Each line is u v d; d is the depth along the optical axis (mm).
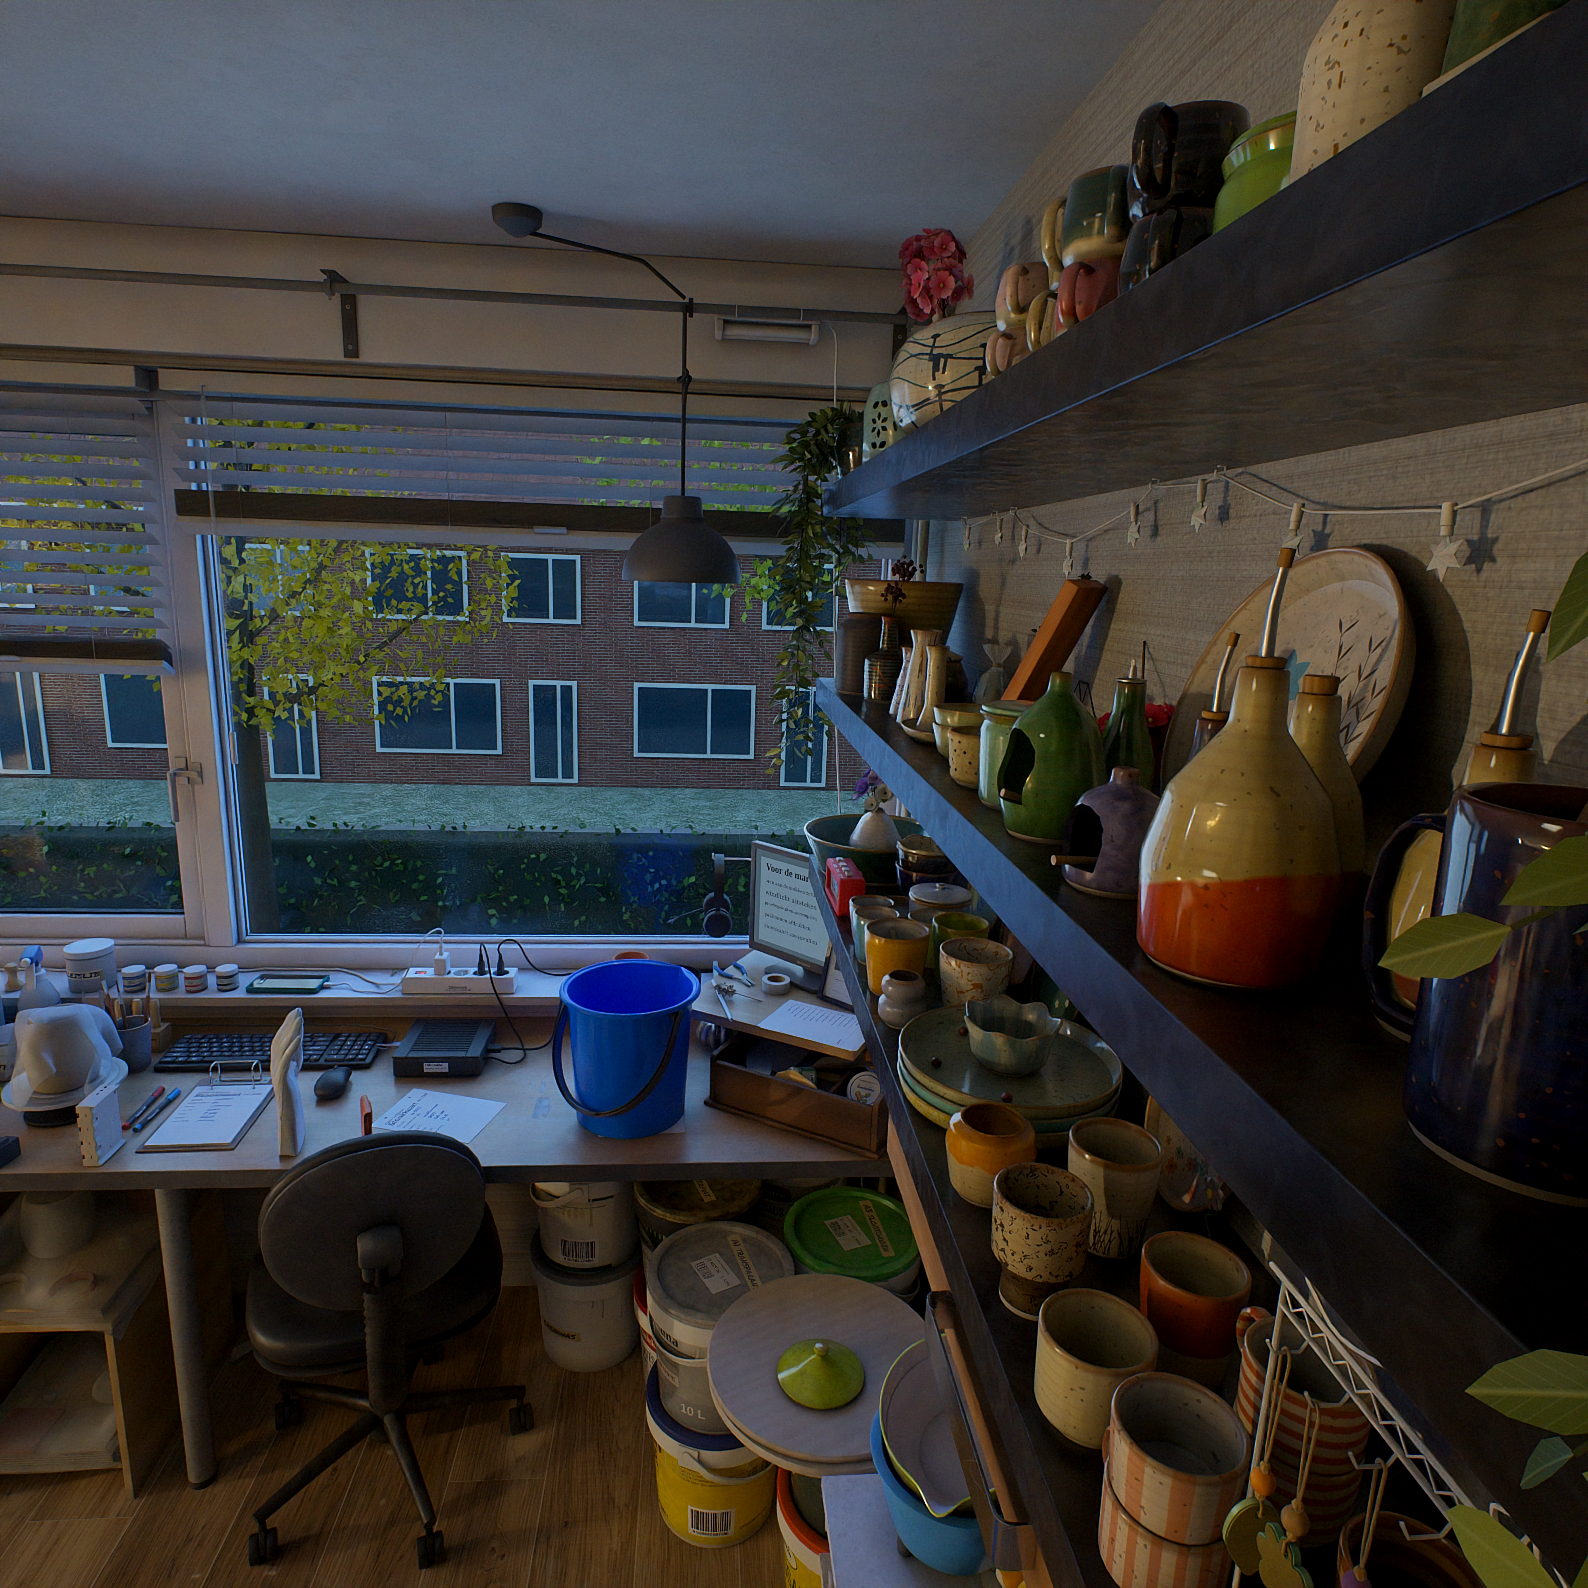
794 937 2258
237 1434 2071
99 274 1827
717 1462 1790
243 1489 1950
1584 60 259
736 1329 1673
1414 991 444
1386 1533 543
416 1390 2196
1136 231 599
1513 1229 322
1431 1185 345
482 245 1967
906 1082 1085
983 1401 821
